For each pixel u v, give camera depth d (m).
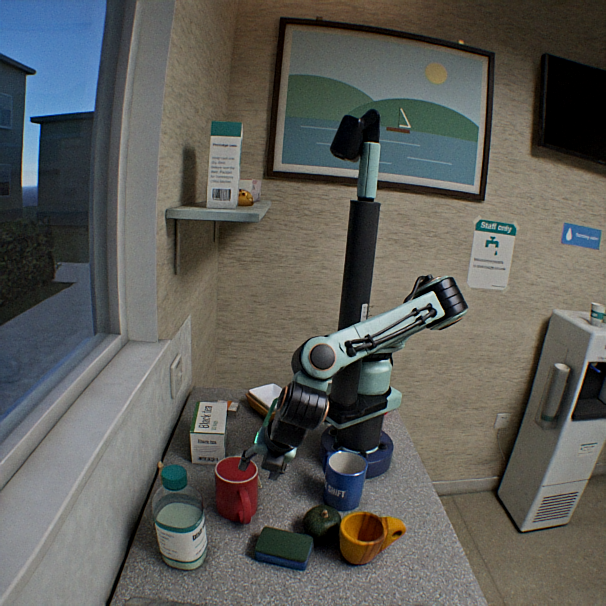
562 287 1.771
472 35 1.438
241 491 0.675
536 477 1.680
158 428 0.853
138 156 0.737
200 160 1.134
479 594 0.550
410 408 1.895
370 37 1.425
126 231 0.776
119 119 0.677
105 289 0.765
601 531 1.692
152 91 0.703
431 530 0.707
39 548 0.311
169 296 0.928
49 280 6.422
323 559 0.633
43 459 0.433
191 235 1.117
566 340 1.598
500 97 1.519
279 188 1.592
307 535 0.653
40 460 0.430
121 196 0.733
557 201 1.655
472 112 1.524
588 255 1.734
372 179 0.668
